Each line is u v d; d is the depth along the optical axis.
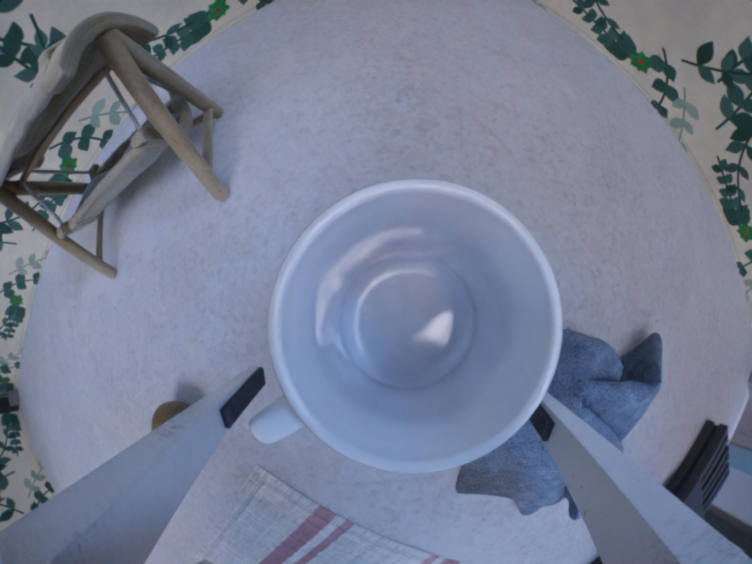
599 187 0.175
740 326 0.155
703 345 0.158
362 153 0.179
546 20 0.197
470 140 0.179
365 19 0.195
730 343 0.155
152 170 0.185
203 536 0.152
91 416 0.164
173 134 0.111
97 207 0.126
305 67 0.189
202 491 0.159
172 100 0.134
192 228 0.178
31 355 0.172
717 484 0.097
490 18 0.195
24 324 0.171
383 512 0.157
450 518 0.155
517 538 0.150
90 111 0.138
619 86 0.186
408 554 0.151
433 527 0.155
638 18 0.103
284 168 0.179
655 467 0.148
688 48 0.078
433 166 0.177
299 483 0.160
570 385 0.120
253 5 0.195
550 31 0.194
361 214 0.085
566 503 0.152
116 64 0.052
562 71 0.187
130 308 0.174
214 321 0.171
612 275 0.168
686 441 0.148
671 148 0.179
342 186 0.177
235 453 0.162
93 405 0.165
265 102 0.186
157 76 0.090
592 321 0.166
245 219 0.177
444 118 0.181
